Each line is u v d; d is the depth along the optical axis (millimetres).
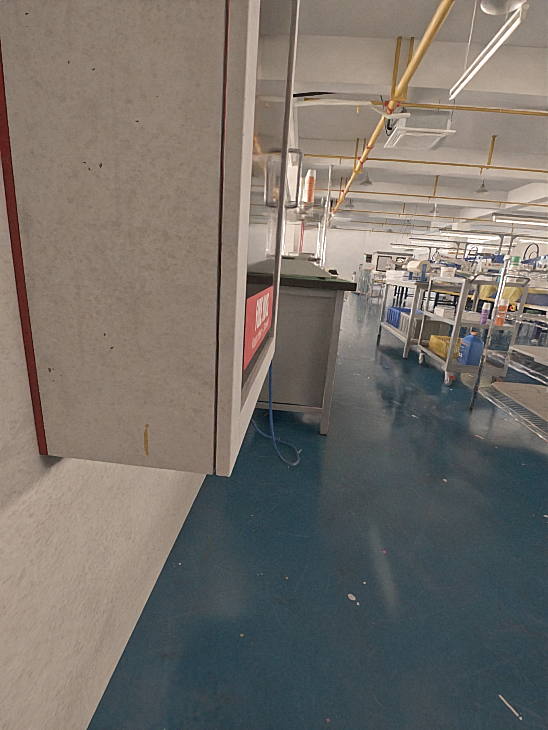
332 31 4632
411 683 744
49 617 501
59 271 384
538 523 1287
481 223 15768
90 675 631
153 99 329
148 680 716
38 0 312
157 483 900
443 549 1135
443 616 903
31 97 337
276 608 898
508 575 1045
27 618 455
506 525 1267
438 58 4685
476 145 8174
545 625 890
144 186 352
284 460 1505
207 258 367
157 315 389
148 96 328
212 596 918
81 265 380
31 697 471
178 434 429
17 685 442
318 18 4401
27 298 397
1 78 334
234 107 325
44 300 395
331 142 8639
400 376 3092
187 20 308
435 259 7918
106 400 425
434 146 6123
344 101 5201
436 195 12190
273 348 1049
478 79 4712
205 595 920
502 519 1298
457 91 3225
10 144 351
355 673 758
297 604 913
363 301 11209
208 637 813
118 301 388
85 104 335
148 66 321
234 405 425
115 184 353
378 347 4261
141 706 671
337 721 670
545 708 705
